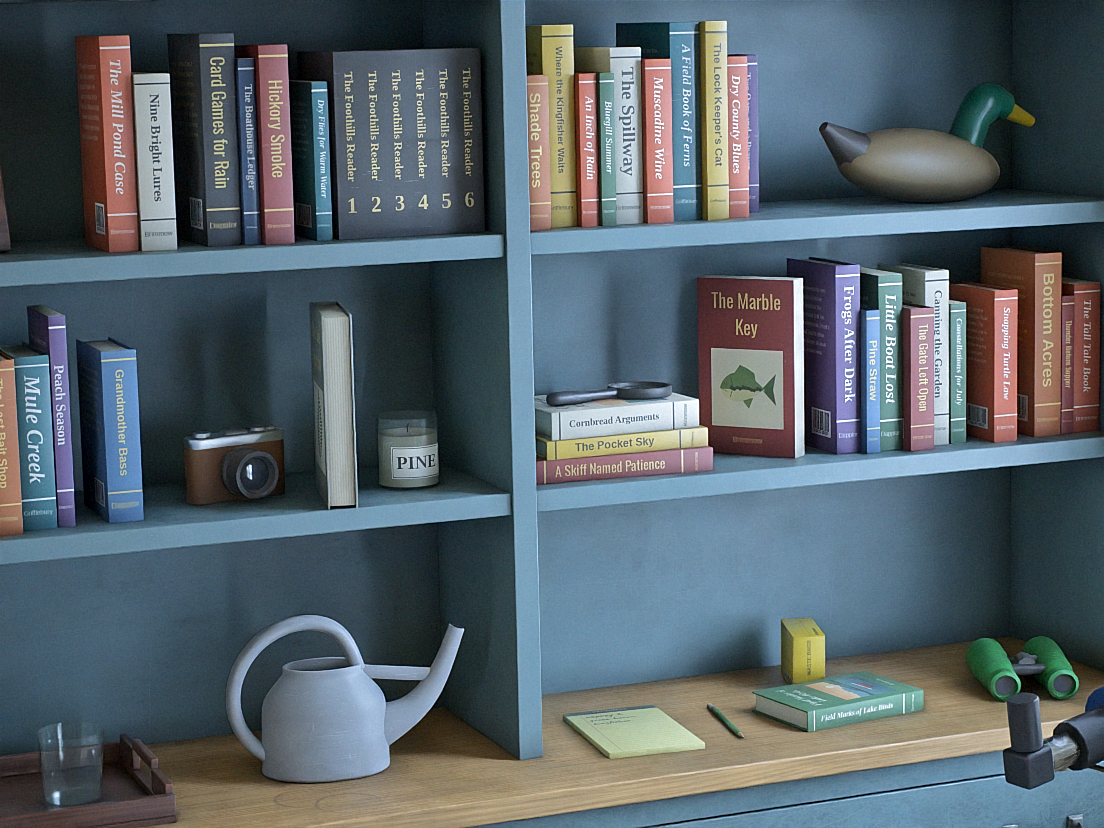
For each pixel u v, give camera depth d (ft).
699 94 10.845
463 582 11.228
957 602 12.548
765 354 11.258
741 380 11.331
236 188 10.163
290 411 11.167
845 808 10.908
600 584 11.824
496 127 10.435
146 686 11.088
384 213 10.379
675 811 10.608
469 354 10.935
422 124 10.390
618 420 10.885
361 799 10.267
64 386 10.015
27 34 10.544
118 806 9.929
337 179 10.289
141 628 11.046
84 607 10.942
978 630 12.613
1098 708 8.066
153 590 11.044
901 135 11.413
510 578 10.685
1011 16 12.238
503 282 10.497
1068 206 11.412
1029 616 12.506
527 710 10.735
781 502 12.117
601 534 11.793
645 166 10.784
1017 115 11.791
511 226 10.430
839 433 11.325
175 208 10.589
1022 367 11.711
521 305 10.491
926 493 12.404
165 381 10.945
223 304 10.995
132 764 10.547
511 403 10.531
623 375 11.731
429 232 10.460
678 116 10.823
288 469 11.198
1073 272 11.926
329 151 10.280
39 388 9.978
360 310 11.226
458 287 10.997
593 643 11.850
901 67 12.055
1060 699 11.490
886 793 10.976
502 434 10.642
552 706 11.585
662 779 10.493
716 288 11.327
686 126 10.842
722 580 12.055
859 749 10.821
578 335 11.623
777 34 11.796
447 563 11.404
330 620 10.562
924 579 12.462
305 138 10.346
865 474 11.206
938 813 11.084
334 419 10.289
